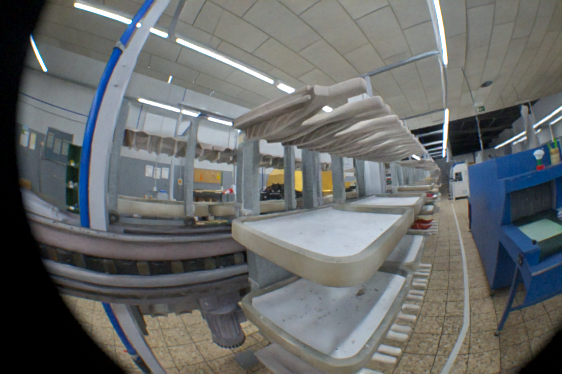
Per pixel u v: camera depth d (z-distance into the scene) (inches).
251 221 20.46
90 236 5.83
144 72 104.38
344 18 91.65
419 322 33.43
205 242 18.44
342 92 12.37
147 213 18.12
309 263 10.26
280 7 81.31
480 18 73.24
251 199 23.05
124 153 87.74
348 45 114.62
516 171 36.95
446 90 110.11
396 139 29.09
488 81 153.82
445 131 223.06
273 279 21.59
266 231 19.13
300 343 9.33
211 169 154.34
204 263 17.03
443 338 21.58
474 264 56.46
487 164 53.37
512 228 30.10
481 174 64.65
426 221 80.54
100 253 6.15
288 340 9.62
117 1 36.91
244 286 19.84
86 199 7.51
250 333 32.65
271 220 22.64
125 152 88.66
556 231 13.63
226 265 19.63
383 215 27.56
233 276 19.73
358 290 20.69
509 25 67.89
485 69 125.42
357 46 115.57
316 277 9.65
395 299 15.75
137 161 96.86
